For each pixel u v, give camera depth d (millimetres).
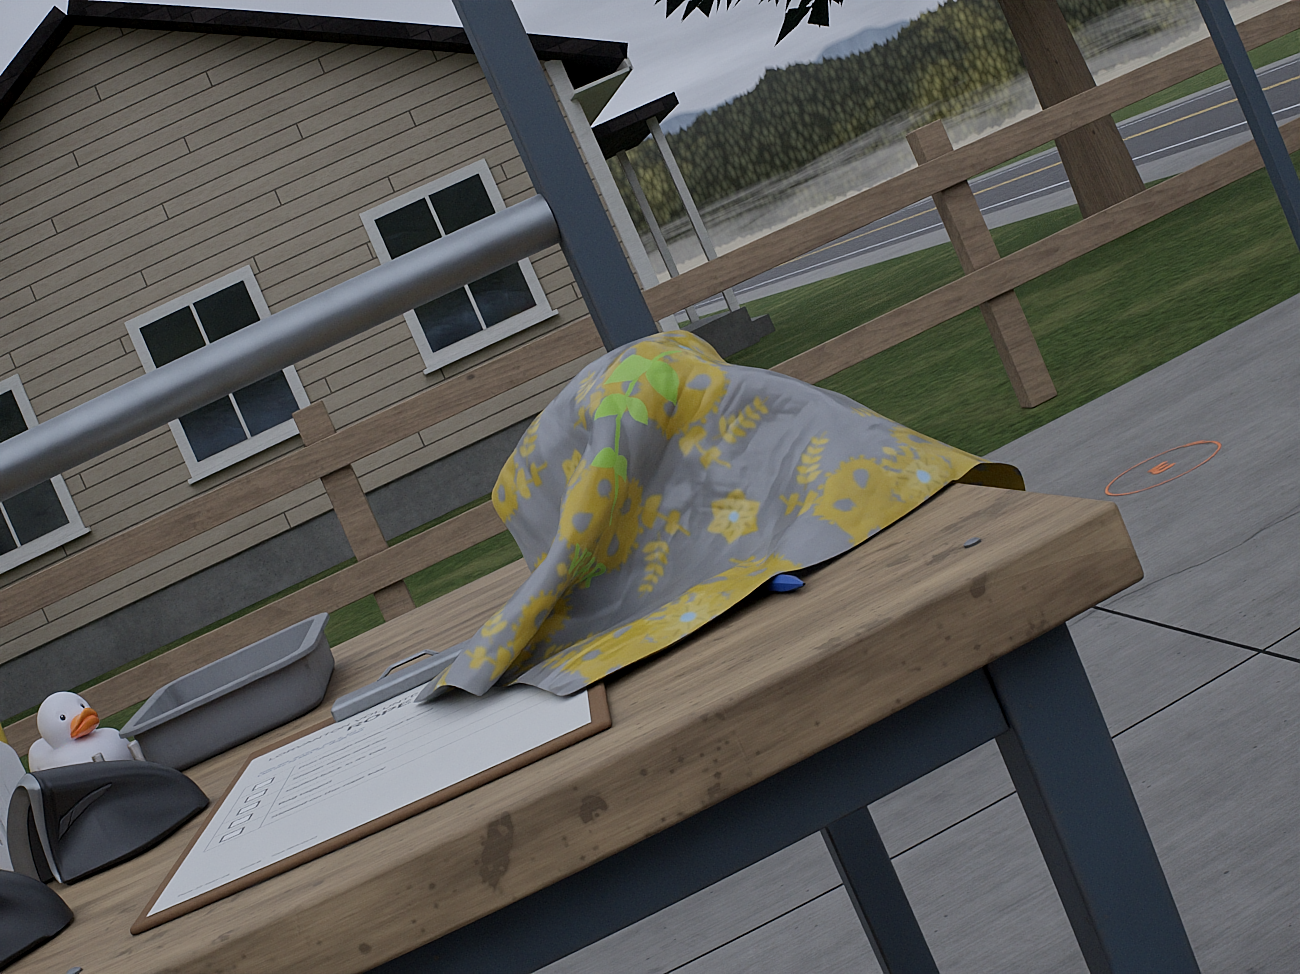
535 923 668
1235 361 5428
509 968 667
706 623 779
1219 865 2148
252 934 616
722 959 2624
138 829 852
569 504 843
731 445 882
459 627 1153
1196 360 5771
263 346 1282
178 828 874
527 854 633
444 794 681
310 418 5959
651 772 641
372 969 658
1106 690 3029
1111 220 6412
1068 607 668
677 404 885
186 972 612
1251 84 3088
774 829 684
